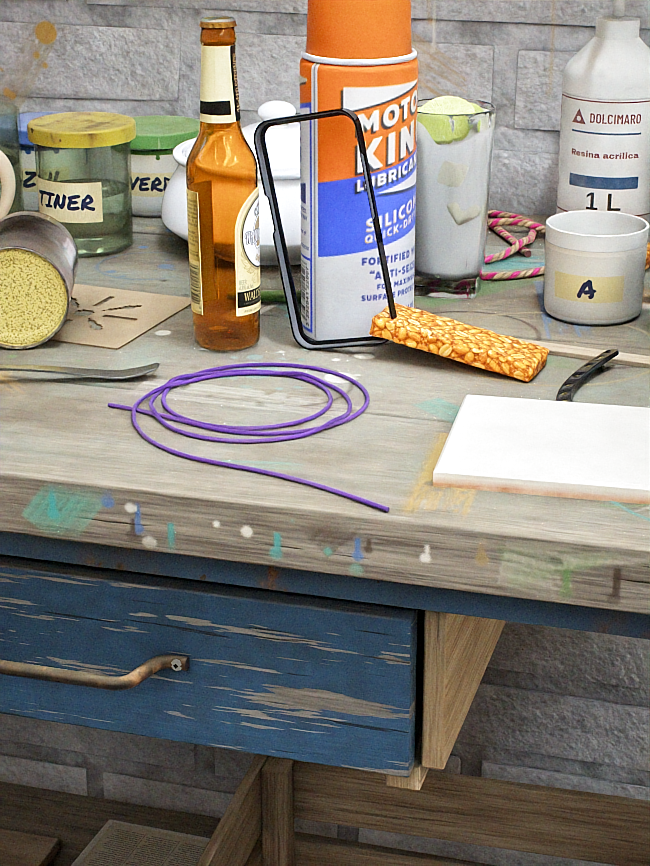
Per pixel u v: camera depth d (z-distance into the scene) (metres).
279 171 1.384
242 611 1.061
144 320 1.292
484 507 0.973
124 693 1.108
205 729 1.100
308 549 0.981
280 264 1.220
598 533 0.940
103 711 1.118
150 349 1.233
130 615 1.086
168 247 1.489
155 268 1.428
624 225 1.313
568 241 1.262
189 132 1.561
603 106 1.425
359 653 1.048
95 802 1.870
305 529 0.977
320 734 1.077
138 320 1.292
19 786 1.899
